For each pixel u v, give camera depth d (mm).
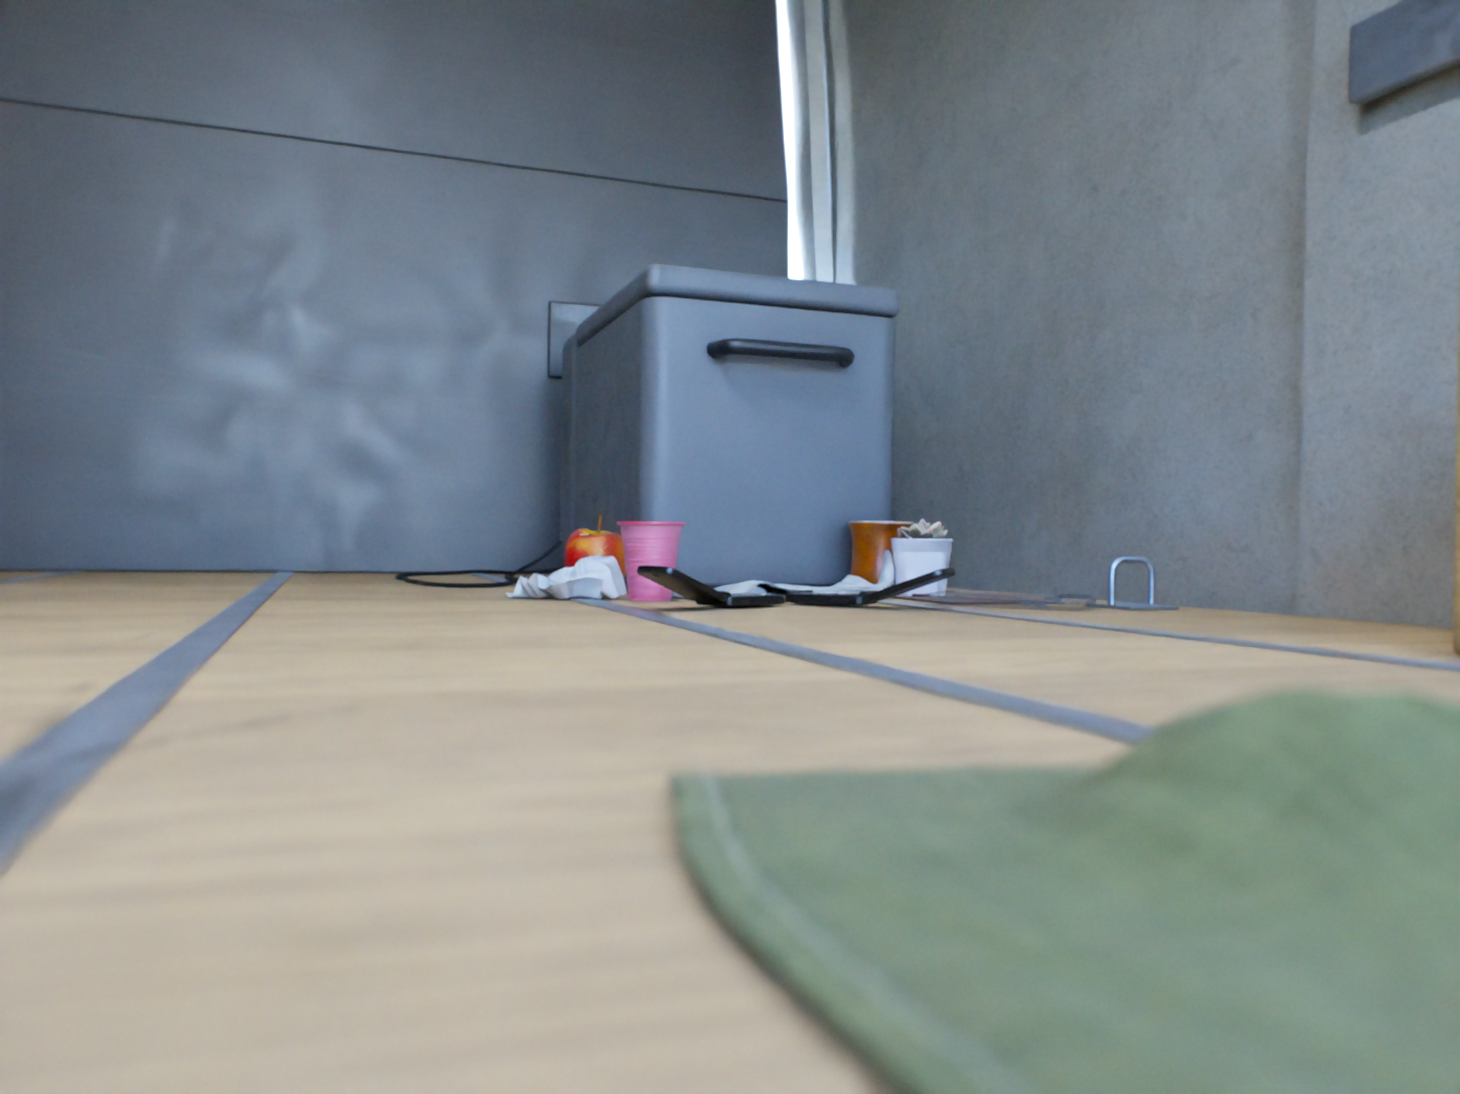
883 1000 135
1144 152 1323
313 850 210
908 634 749
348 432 1910
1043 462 1502
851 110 2047
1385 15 949
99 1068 123
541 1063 125
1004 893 178
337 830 224
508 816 238
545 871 199
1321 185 1032
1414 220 943
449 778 275
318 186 1890
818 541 1415
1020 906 171
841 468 1426
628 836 223
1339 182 1014
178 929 167
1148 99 1317
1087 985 141
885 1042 124
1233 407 1188
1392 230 962
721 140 2138
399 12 1933
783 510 1398
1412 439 942
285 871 196
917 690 457
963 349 1696
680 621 820
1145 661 590
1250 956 152
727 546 1373
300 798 251
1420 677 533
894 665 552
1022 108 1555
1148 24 1316
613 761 299
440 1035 132
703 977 151
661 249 2099
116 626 718
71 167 1764
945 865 193
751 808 233
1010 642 697
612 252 2066
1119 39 1364
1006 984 141
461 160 1971
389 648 600
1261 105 1157
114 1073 122
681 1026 136
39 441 1753
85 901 179
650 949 161
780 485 1397
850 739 339
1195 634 787
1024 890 179
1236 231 1187
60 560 1764
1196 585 1233
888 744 331
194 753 302
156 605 941
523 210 2009
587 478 1631
